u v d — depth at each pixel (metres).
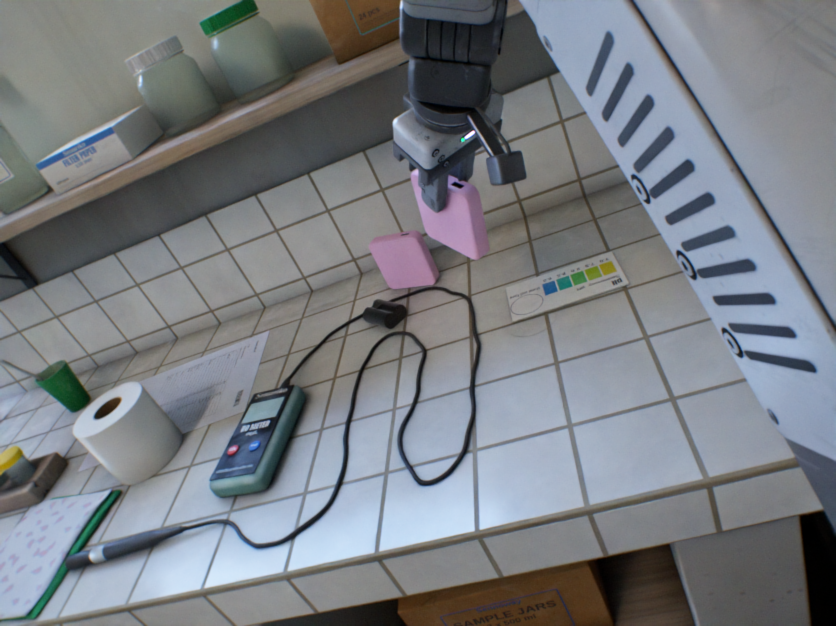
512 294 0.836
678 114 0.105
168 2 0.875
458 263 0.979
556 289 0.804
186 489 0.780
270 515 0.678
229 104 0.898
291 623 0.786
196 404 0.949
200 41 0.903
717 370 0.589
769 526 0.583
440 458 0.645
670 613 0.931
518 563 0.569
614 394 0.618
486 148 0.503
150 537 0.705
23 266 1.136
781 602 0.650
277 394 0.817
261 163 1.002
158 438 0.836
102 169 0.844
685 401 0.575
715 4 0.091
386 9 0.716
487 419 0.664
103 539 0.764
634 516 0.525
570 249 0.877
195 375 1.031
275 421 0.767
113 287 1.138
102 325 1.188
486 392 0.700
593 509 0.523
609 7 0.107
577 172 0.971
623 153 0.144
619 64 0.117
